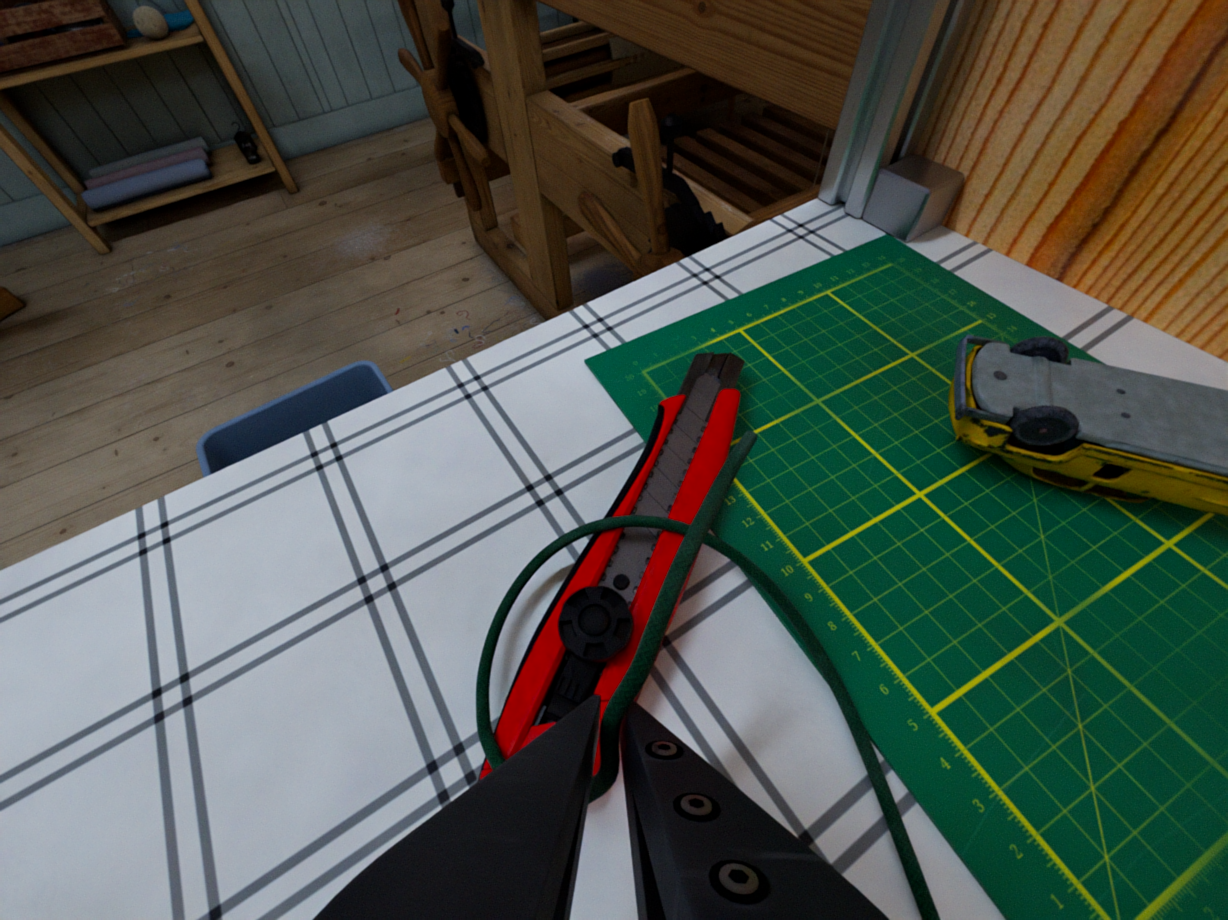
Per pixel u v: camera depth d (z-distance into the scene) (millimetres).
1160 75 184
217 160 1821
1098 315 224
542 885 52
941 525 169
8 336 1459
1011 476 178
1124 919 112
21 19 1307
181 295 1520
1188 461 143
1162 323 215
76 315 1497
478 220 1446
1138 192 203
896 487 178
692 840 60
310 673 157
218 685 157
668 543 157
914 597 156
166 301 1507
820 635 151
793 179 1248
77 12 1345
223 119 1848
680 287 255
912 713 138
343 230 1675
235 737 148
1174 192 194
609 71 1157
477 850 56
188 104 1776
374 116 2068
